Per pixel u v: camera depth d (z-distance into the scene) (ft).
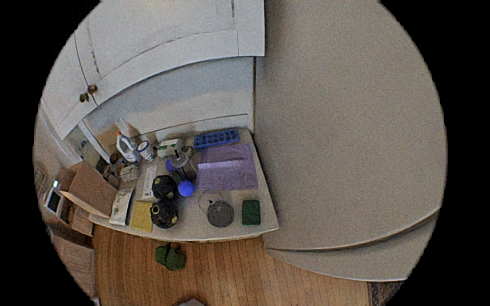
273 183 1.719
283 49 0.727
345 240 0.397
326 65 0.412
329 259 0.483
